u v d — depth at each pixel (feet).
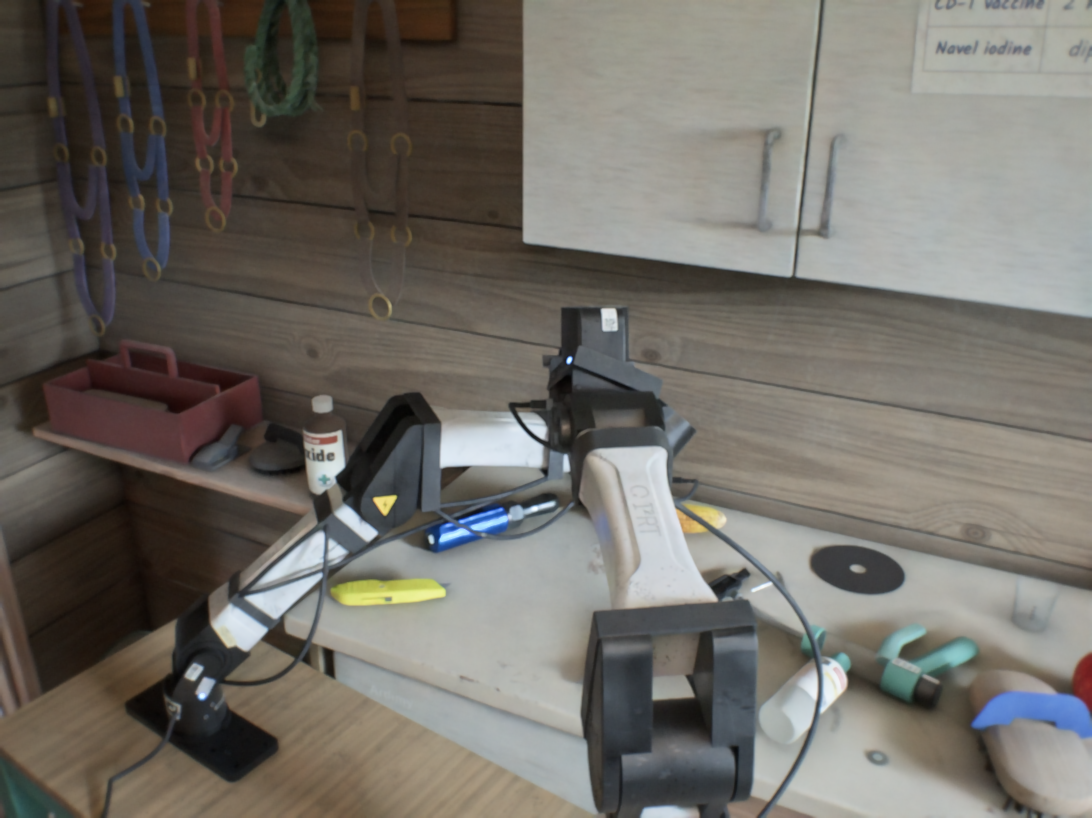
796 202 3.429
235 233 5.641
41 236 6.023
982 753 3.202
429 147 4.856
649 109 3.552
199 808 3.163
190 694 3.299
